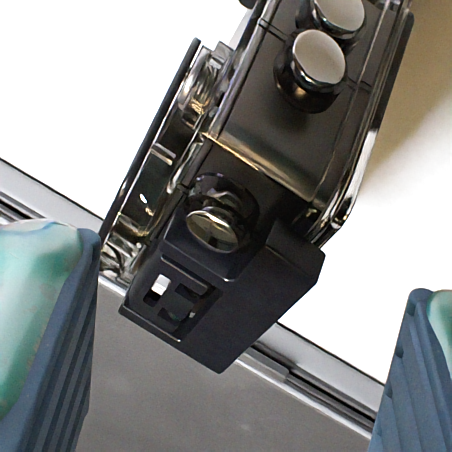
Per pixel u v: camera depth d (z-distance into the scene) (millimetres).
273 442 354
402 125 232
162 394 361
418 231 262
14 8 262
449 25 202
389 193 255
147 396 367
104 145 296
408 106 226
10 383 83
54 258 99
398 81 222
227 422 357
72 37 261
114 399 381
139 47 252
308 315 324
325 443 339
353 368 340
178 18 237
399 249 272
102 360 360
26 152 320
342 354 335
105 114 283
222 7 227
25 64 280
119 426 399
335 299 308
